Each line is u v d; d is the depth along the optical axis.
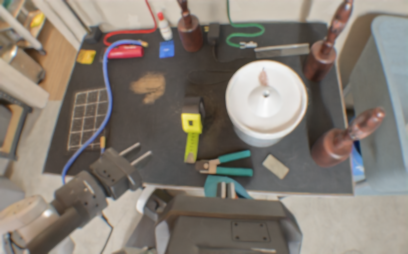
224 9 0.797
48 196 1.517
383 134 0.610
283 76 0.582
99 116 0.751
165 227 0.170
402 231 1.111
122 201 1.429
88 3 0.801
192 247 0.133
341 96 0.654
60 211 0.362
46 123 1.743
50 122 1.739
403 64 0.780
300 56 0.718
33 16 2.020
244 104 0.575
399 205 1.164
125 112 0.743
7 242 0.342
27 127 1.764
